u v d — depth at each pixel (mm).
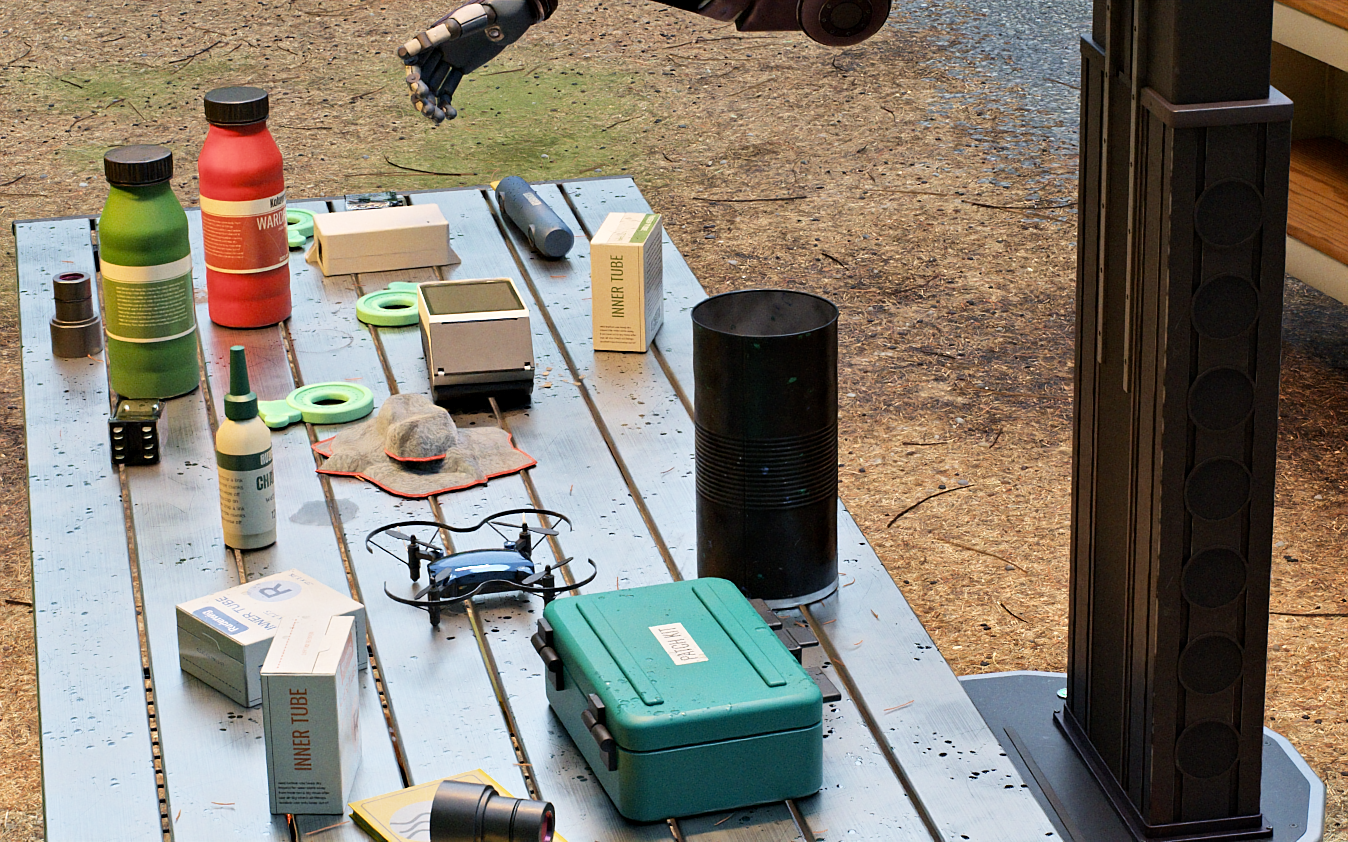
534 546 2417
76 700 2228
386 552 2453
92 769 2133
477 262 3083
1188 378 2898
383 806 2060
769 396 2289
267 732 2051
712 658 2105
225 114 2861
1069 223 5606
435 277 3045
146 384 2750
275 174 2888
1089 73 3036
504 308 2750
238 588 2282
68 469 2619
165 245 2716
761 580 2336
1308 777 3170
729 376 2291
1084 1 7040
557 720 2187
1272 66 5064
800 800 2075
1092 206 3060
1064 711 3281
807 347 2285
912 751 2135
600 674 2086
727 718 2038
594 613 2165
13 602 4222
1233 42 2814
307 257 3093
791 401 2293
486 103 6378
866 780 2099
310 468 2611
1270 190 2851
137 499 2558
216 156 2873
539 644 2171
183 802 2088
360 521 2509
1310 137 5130
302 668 2042
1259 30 2814
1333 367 4936
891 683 2230
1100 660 3153
